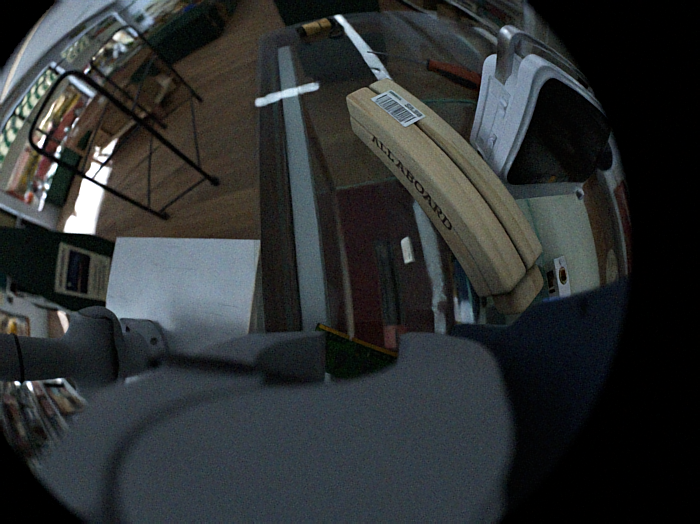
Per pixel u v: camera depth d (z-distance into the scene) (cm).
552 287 9.0
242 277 26.6
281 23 204.4
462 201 10.3
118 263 36.0
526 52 48.6
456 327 11.6
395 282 66.6
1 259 43.5
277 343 7.0
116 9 268.9
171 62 267.9
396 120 12.7
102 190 224.9
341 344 14.7
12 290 123.1
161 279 30.9
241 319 25.4
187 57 262.5
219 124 168.0
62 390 156.1
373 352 13.8
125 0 254.0
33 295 70.7
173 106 210.9
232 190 143.8
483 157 12.1
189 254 30.0
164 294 30.0
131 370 22.3
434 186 11.6
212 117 174.6
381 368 13.4
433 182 11.4
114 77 170.2
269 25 211.8
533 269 8.3
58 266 87.2
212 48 238.9
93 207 225.2
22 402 67.3
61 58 183.9
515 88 5.2
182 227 151.0
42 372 9.4
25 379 6.9
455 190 10.6
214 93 187.3
